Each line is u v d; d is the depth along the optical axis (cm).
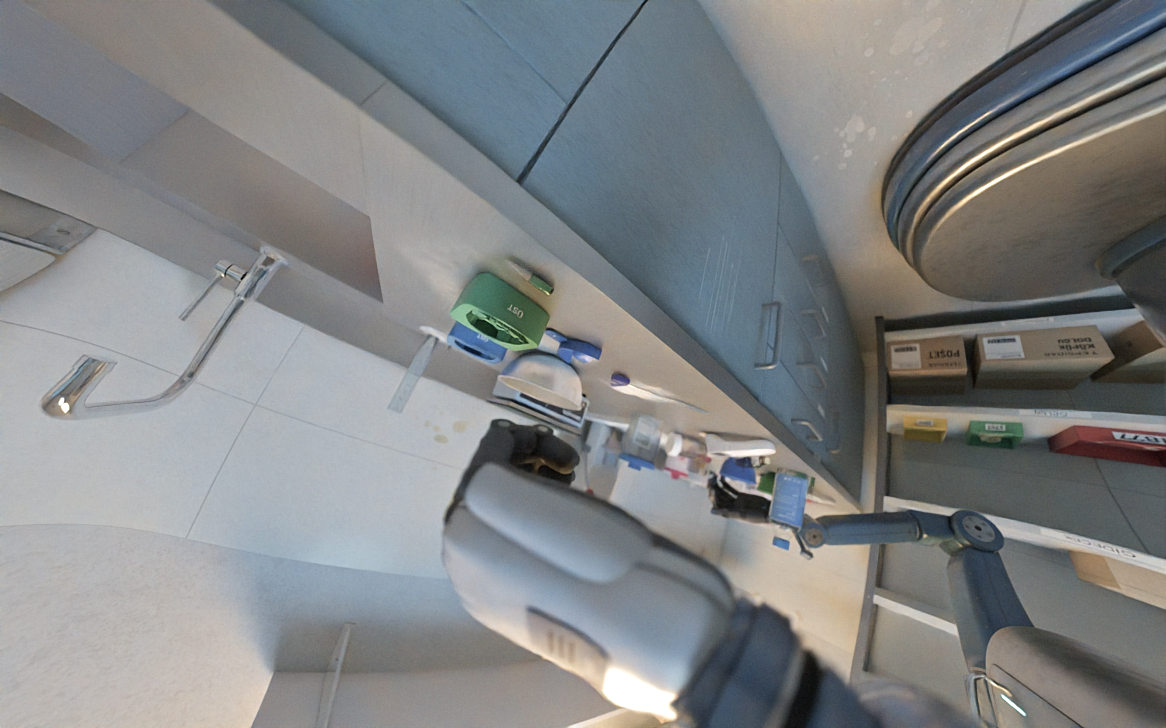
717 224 40.5
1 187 32.7
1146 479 64.2
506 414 82.9
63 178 34.9
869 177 70.6
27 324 33.5
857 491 110.2
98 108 28.2
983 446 85.0
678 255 33.6
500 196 18.6
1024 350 74.2
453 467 73.3
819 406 70.2
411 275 34.8
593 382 53.7
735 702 6.9
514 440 18.3
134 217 38.9
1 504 32.2
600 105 27.3
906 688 7.5
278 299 52.6
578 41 26.2
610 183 27.3
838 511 120.4
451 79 18.4
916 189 56.3
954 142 46.9
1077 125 33.9
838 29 47.2
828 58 52.3
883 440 96.6
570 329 33.4
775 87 61.9
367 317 62.3
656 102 33.6
